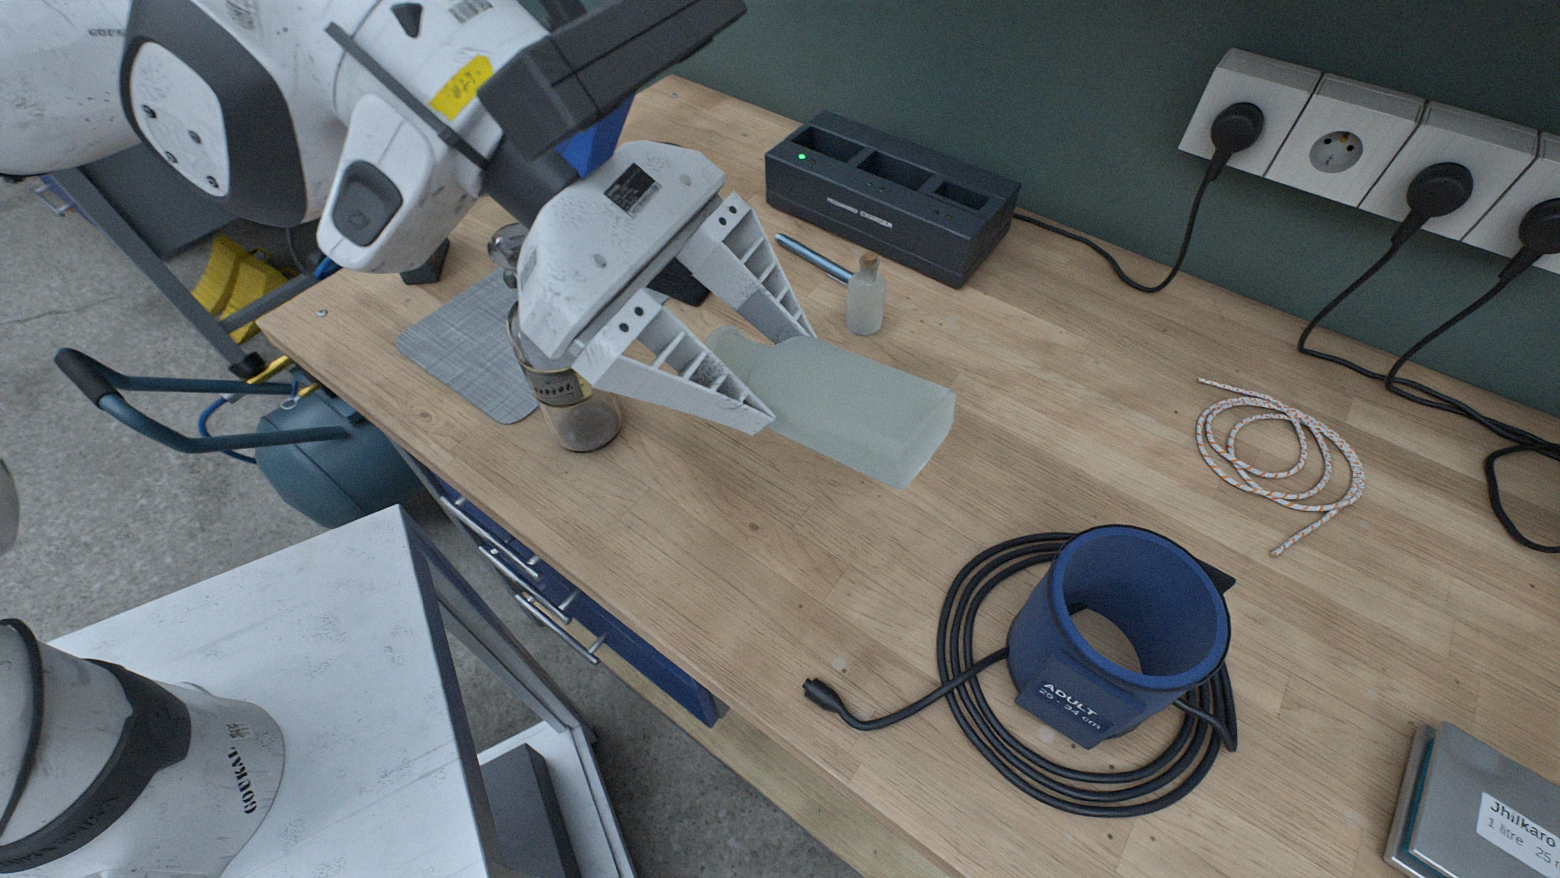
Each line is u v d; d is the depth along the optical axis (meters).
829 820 1.097
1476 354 0.700
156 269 1.613
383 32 0.254
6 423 1.800
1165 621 0.505
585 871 1.079
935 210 0.770
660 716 1.364
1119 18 0.696
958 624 0.557
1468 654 0.547
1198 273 0.817
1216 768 0.498
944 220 0.762
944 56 0.830
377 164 0.273
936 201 0.783
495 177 0.292
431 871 0.502
